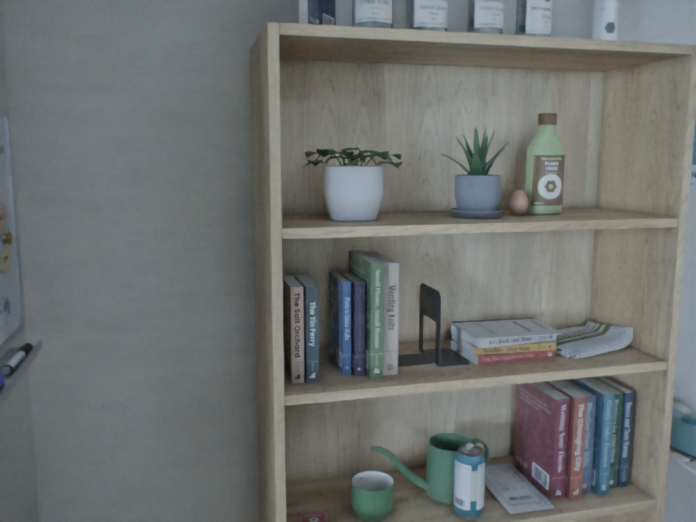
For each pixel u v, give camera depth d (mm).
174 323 1481
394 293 1334
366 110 1493
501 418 1702
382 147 1515
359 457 1615
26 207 1369
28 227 1375
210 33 1410
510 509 1448
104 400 1467
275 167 1167
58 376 1434
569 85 1612
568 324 1711
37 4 1319
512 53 1341
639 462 1554
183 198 1446
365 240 1537
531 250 1652
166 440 1516
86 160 1385
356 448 1610
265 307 1303
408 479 1493
